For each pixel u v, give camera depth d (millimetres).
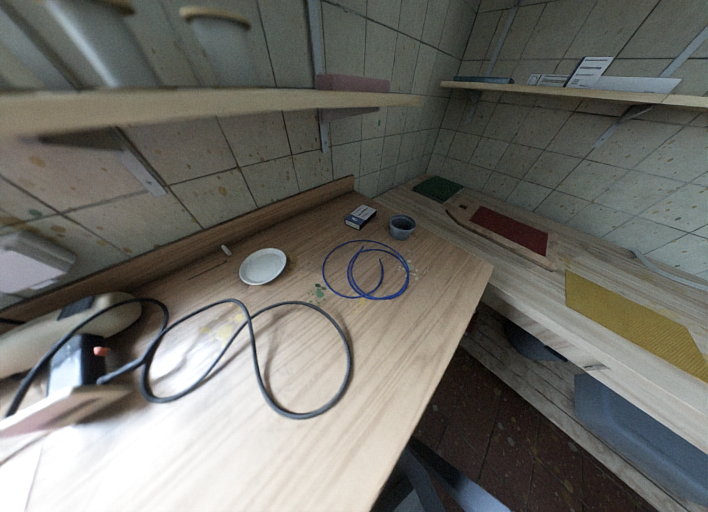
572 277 509
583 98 489
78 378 196
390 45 474
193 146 312
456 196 887
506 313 555
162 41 223
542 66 599
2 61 161
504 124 767
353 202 641
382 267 415
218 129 324
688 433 330
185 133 294
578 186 688
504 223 688
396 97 298
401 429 216
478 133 860
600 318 410
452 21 581
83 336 231
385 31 439
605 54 495
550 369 811
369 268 417
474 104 794
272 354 276
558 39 543
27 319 257
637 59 461
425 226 679
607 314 419
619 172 590
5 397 214
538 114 671
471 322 958
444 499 636
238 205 437
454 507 621
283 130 412
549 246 594
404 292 372
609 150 583
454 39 642
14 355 203
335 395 236
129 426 204
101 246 292
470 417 821
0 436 151
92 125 108
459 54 719
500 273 516
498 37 639
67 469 175
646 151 526
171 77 247
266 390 241
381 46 457
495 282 490
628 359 342
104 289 311
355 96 241
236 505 167
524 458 715
